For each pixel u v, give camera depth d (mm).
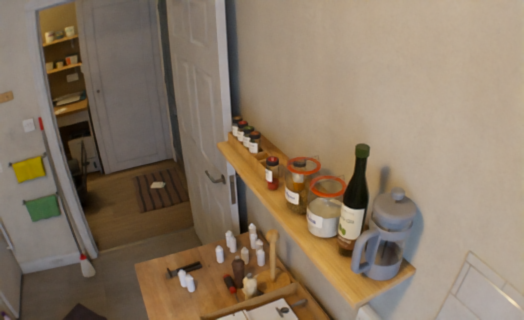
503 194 490
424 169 680
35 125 1962
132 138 3766
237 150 1325
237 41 1478
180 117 2316
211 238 2364
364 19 736
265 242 1675
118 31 3197
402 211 657
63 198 2261
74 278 2343
